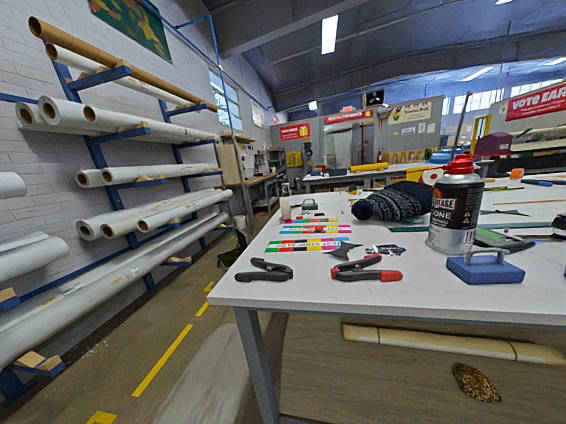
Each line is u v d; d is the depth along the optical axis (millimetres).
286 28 3236
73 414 917
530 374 655
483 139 2413
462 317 314
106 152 1590
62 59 1098
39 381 1099
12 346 839
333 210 967
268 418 584
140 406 915
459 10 4525
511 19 4968
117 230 1300
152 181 1451
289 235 713
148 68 2041
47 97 1024
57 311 995
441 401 616
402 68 6787
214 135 2287
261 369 514
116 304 1591
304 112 11454
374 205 711
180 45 2554
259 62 5219
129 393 977
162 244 1742
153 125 1453
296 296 387
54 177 1272
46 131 1248
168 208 1746
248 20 3335
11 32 1130
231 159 2715
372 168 2463
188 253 2453
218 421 823
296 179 6904
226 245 2731
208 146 3043
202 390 948
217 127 3349
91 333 1410
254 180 3210
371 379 699
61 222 1291
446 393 634
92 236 1314
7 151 1088
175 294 1748
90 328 1410
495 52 6181
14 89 1127
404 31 5070
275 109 8004
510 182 1074
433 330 853
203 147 2912
